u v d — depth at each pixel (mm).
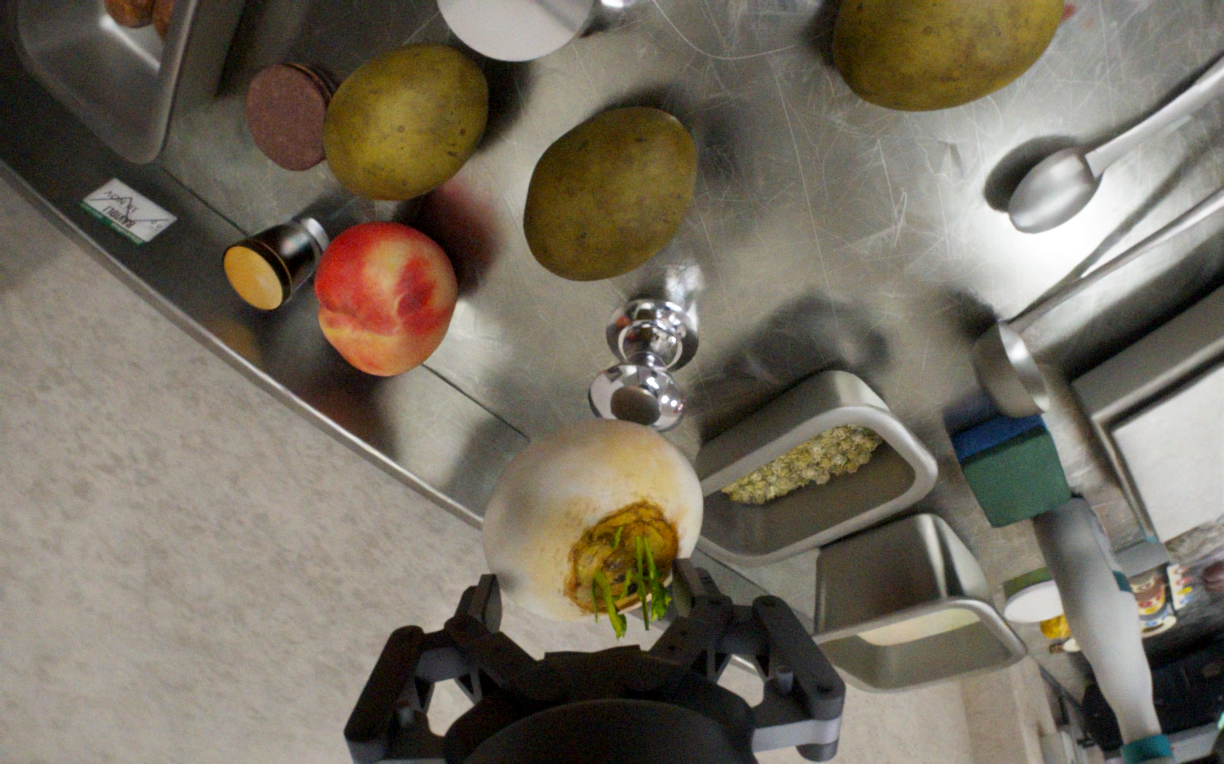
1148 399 230
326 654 260
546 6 146
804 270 278
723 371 337
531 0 145
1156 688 754
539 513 194
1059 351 271
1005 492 316
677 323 297
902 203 241
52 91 205
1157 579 567
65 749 148
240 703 216
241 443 289
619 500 198
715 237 277
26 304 224
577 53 225
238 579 249
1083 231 222
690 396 357
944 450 343
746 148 241
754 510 390
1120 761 752
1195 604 665
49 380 220
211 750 194
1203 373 202
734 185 255
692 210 269
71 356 235
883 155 228
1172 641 764
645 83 230
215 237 316
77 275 255
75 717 159
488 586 199
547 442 211
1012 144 207
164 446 255
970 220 237
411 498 351
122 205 273
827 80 211
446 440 366
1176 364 214
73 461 214
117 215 268
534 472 200
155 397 263
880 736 554
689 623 155
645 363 256
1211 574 573
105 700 173
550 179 209
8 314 214
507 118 253
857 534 425
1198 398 208
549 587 202
